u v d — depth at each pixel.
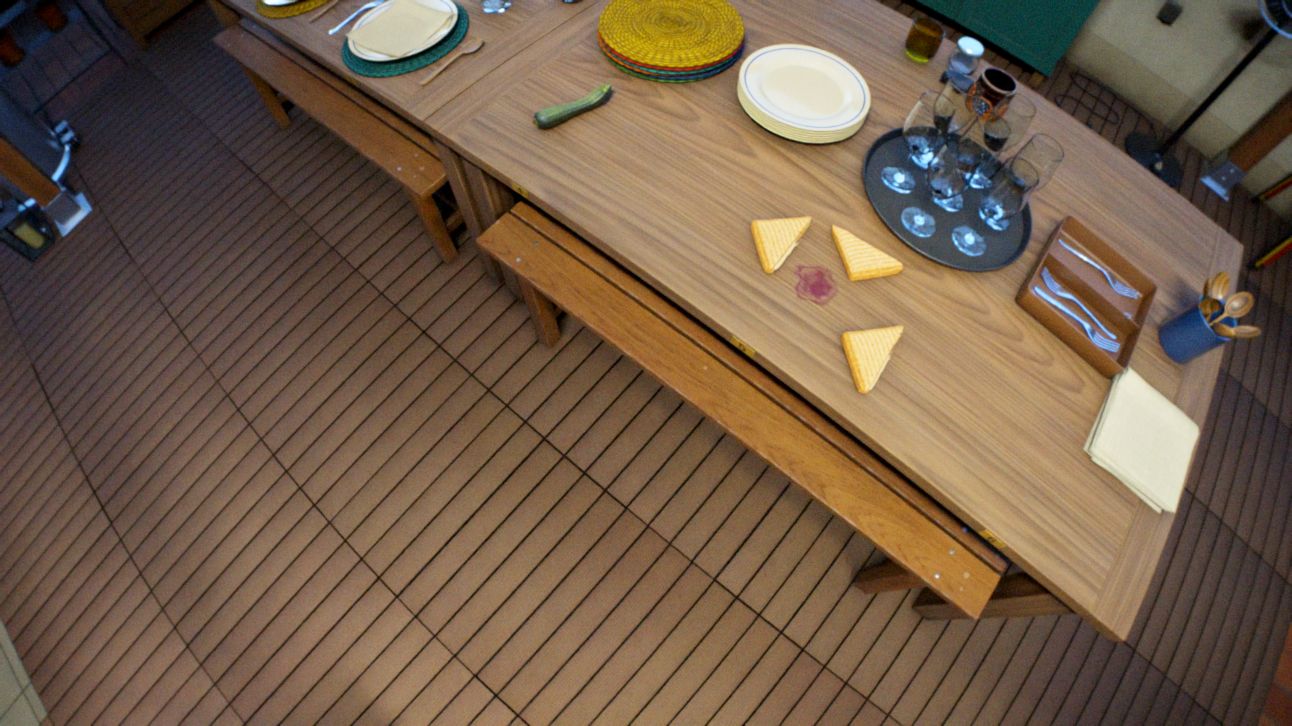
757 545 1.542
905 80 1.182
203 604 1.470
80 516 1.559
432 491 1.605
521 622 1.473
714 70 1.158
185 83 2.350
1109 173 1.094
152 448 1.651
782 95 1.101
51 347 1.805
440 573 1.520
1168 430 0.844
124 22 2.320
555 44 1.222
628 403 1.698
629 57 1.132
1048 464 0.850
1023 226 1.023
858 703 1.376
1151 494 0.805
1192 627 1.385
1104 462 0.833
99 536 1.537
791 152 1.089
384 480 1.616
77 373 1.759
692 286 0.975
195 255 1.937
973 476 0.847
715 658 1.433
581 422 1.678
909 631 1.441
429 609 1.483
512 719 1.379
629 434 1.664
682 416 1.682
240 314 1.840
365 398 1.711
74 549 1.516
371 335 1.791
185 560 1.517
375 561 1.530
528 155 1.090
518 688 1.408
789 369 0.918
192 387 1.732
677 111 1.131
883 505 1.130
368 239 1.932
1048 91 2.261
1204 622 1.387
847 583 1.497
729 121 1.120
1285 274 1.888
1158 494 0.801
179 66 2.412
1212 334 0.816
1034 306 0.929
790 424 1.197
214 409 1.709
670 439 1.657
